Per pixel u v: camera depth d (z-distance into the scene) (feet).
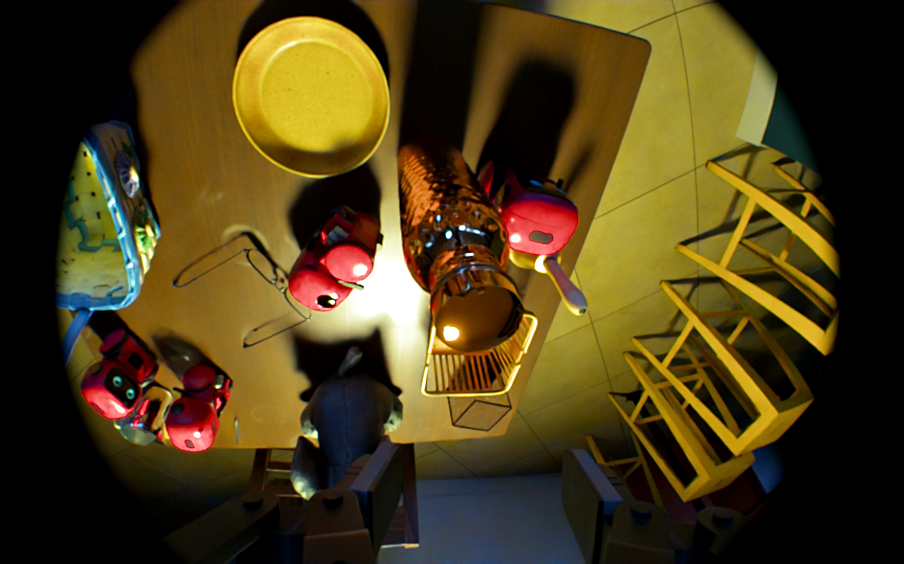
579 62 1.109
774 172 4.349
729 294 5.823
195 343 1.607
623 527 0.221
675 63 3.338
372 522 0.278
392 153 1.216
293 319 1.605
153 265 1.322
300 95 1.045
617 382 6.936
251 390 1.869
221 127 1.068
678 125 3.781
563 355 6.081
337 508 0.247
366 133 1.137
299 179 1.221
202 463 6.736
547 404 7.013
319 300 1.228
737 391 5.037
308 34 0.932
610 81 1.159
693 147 3.980
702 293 5.672
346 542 0.186
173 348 1.606
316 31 0.924
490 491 8.558
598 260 4.863
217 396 1.679
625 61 1.121
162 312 1.468
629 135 3.793
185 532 0.192
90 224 1.121
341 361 1.824
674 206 4.481
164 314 1.476
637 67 1.137
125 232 0.865
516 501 8.526
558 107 1.196
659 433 6.549
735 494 8.754
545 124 1.228
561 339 5.802
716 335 4.428
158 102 0.977
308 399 1.981
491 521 7.960
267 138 1.082
